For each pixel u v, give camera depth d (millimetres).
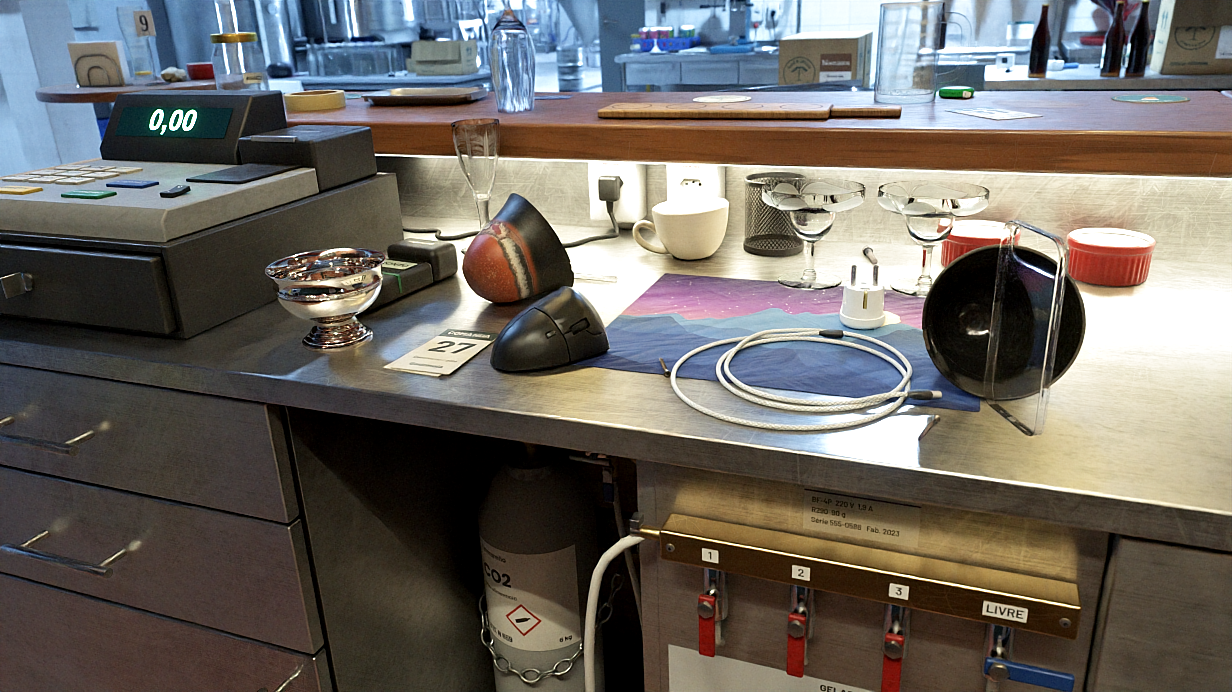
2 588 1184
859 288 907
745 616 789
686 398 770
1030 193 1134
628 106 1277
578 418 752
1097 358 828
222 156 1206
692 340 908
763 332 898
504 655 1283
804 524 735
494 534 1209
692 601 804
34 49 3725
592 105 1422
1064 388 771
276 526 945
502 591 1236
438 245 1133
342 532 1020
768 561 721
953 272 767
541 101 1506
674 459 727
